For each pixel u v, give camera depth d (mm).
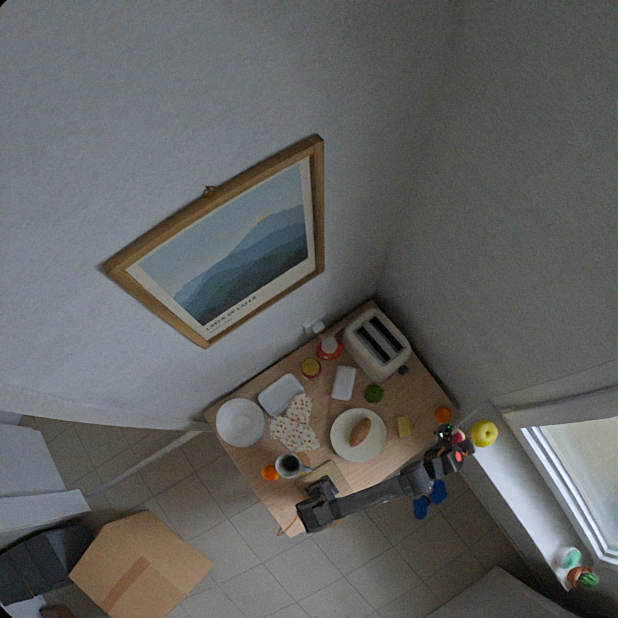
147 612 1273
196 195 461
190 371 980
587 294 531
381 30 377
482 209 675
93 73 234
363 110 509
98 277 459
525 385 878
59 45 189
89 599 1669
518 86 417
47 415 635
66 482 1951
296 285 897
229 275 676
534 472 1040
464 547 1807
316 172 551
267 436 1356
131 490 1954
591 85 310
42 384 552
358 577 1781
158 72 278
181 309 666
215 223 524
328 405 1388
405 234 1022
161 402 1040
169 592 1322
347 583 1770
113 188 361
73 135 272
